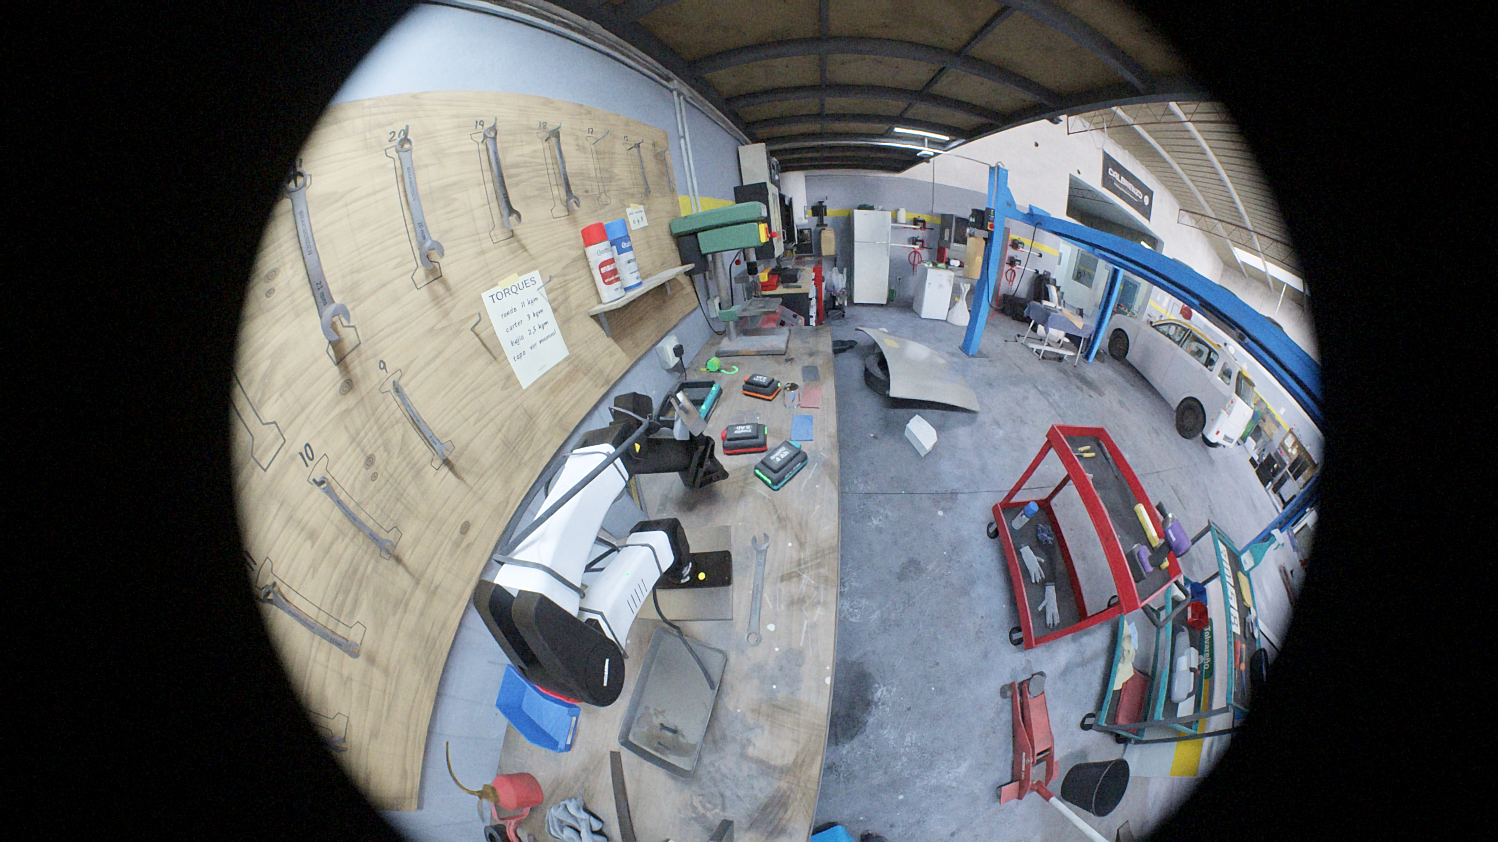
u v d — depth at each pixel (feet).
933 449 5.723
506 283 0.979
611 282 1.669
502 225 0.801
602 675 0.424
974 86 1.469
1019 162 6.464
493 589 0.341
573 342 1.657
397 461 0.405
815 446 2.249
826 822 1.033
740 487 2.014
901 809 0.980
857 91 2.635
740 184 5.188
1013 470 4.848
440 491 0.654
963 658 2.545
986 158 7.226
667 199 2.505
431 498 0.591
